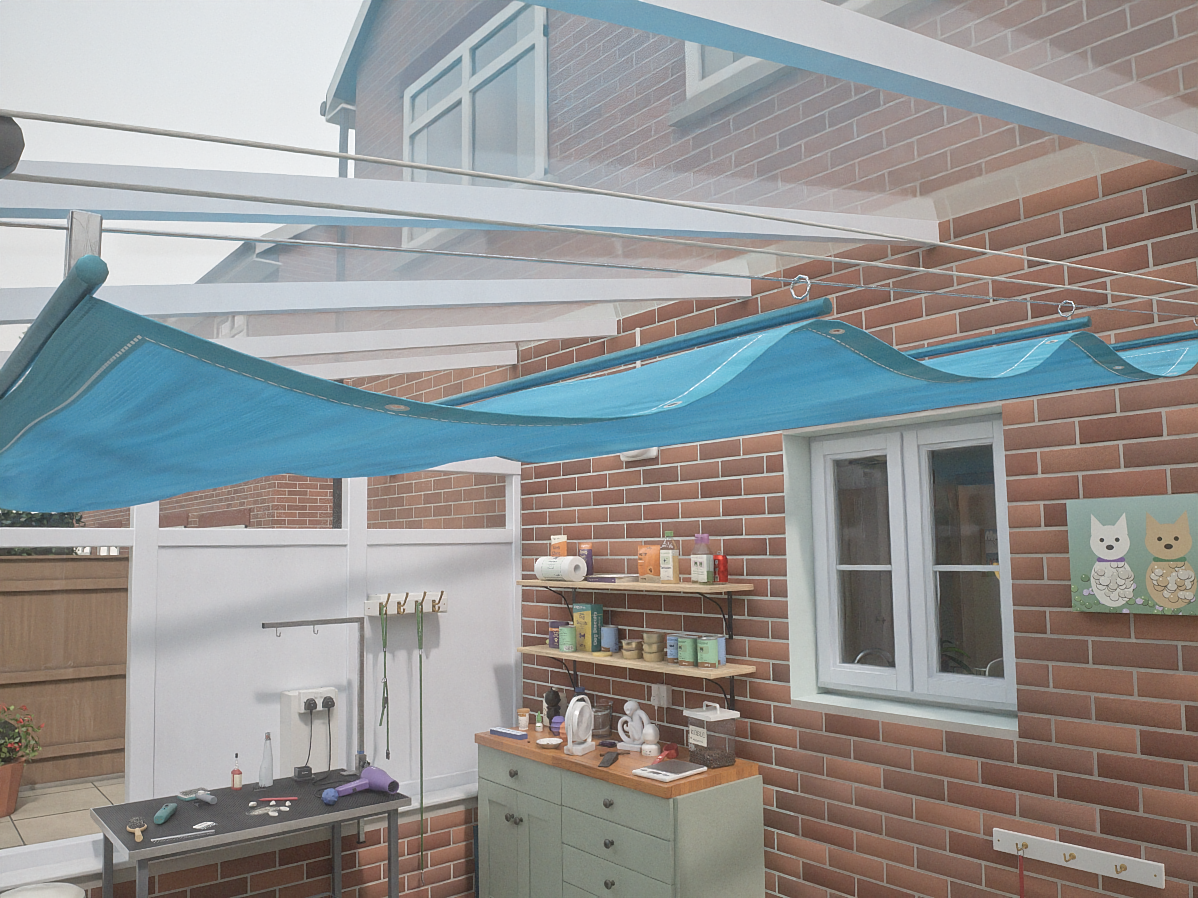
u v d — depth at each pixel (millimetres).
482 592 4366
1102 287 2436
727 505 3462
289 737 3602
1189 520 2211
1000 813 2584
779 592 3248
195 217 1406
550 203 1833
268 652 3686
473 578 4340
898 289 966
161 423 691
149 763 3345
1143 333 2350
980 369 1208
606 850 3221
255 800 3223
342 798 3252
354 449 739
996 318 2669
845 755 2997
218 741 3528
